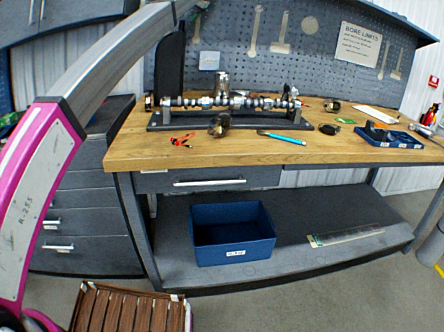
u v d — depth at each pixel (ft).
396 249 5.585
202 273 3.597
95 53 1.078
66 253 2.855
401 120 4.770
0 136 1.755
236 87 4.141
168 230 4.204
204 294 3.921
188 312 2.818
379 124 3.993
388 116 4.690
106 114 2.691
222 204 4.312
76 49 2.717
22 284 0.597
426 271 4.990
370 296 4.336
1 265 0.471
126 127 2.412
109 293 2.620
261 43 3.802
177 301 2.863
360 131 3.216
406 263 5.192
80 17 1.854
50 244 2.643
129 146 2.066
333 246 4.566
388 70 4.855
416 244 5.814
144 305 2.663
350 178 6.674
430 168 7.930
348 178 6.648
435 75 5.520
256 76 4.137
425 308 4.056
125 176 2.075
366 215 5.548
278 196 5.665
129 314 2.472
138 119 2.641
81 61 1.037
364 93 5.033
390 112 5.207
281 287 4.344
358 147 2.875
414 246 5.739
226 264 3.845
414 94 5.706
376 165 3.146
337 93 4.841
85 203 2.576
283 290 4.291
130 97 3.392
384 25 4.159
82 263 3.083
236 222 4.646
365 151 2.811
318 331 3.615
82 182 2.413
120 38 1.167
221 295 3.979
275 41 3.850
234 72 3.968
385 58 4.650
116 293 2.663
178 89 3.014
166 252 3.778
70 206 2.499
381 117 4.448
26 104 2.675
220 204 4.297
